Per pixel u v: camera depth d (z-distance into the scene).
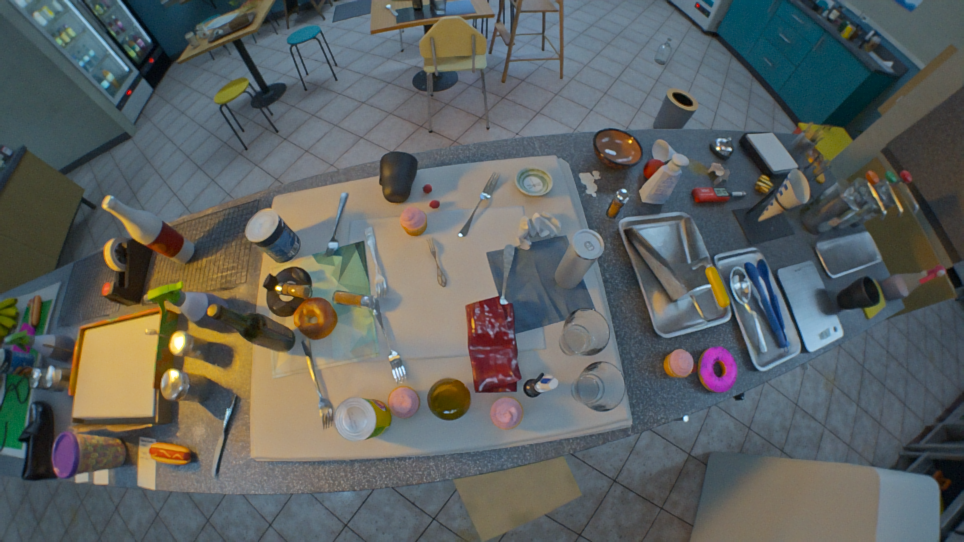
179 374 0.540
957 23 0.814
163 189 2.018
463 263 0.704
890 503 0.444
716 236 0.744
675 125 1.906
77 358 0.589
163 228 0.623
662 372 0.625
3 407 0.555
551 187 0.747
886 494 0.455
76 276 0.750
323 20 2.887
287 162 2.012
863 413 1.274
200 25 1.517
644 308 0.677
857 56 1.368
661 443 1.338
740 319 0.642
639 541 1.174
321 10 3.021
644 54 2.488
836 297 0.671
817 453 1.231
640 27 2.722
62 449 0.409
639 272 0.707
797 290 0.664
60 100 1.646
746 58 2.437
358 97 2.239
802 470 0.746
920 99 0.737
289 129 2.145
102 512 1.137
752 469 0.979
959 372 1.271
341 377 0.620
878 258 0.709
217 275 0.713
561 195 0.767
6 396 0.571
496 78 2.277
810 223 0.735
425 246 0.721
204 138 2.206
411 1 1.521
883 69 1.291
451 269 0.700
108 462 0.488
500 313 0.624
